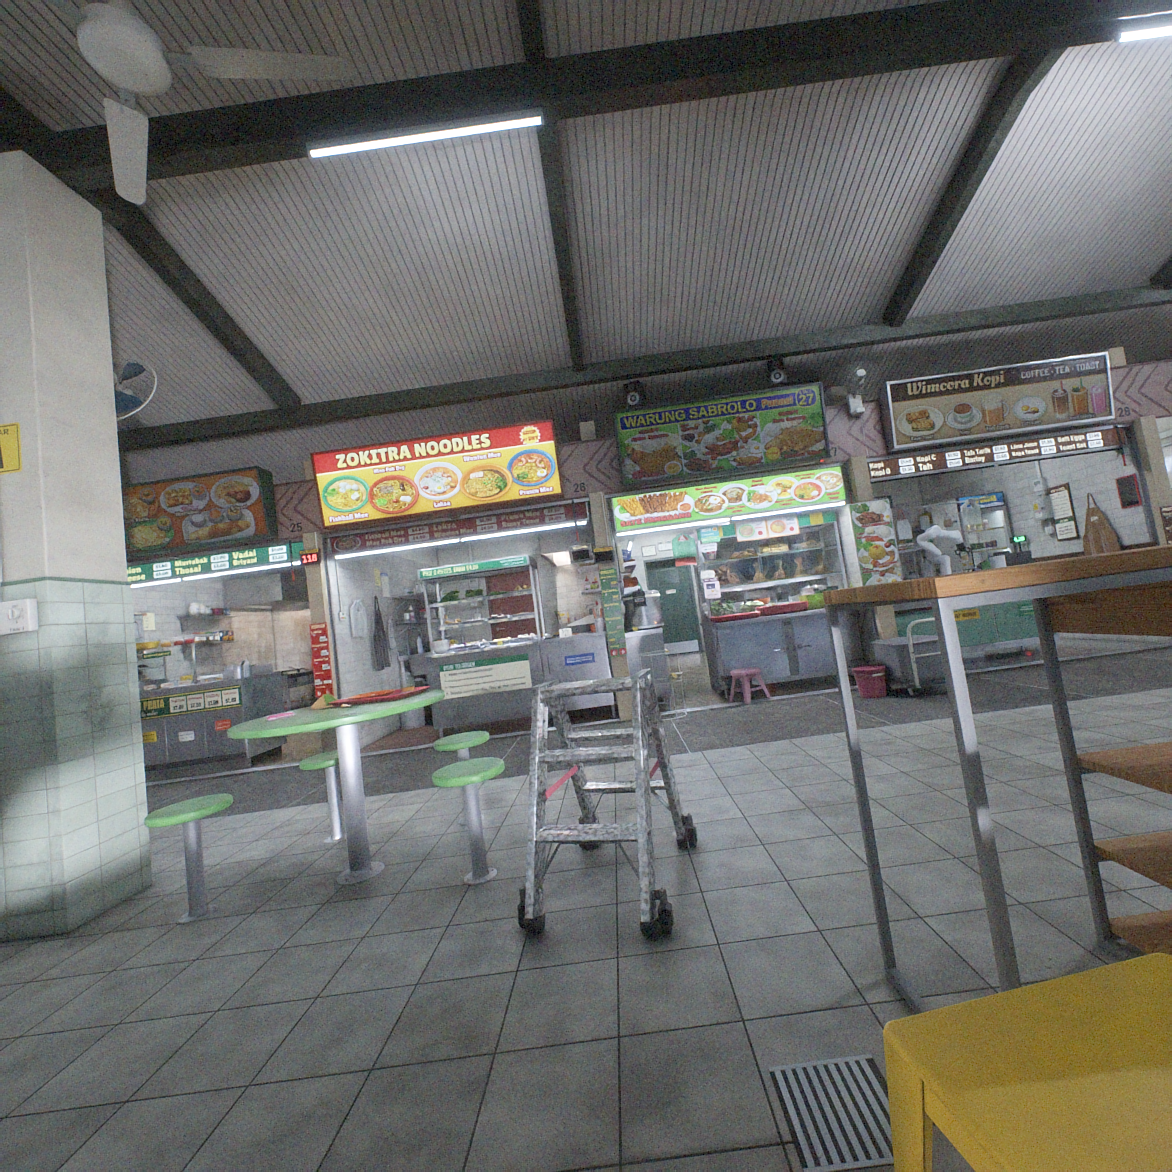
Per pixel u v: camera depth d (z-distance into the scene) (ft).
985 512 22.865
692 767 10.964
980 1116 1.795
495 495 17.047
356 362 15.408
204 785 15.898
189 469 18.781
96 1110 4.229
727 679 18.000
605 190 11.879
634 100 8.839
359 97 8.708
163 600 22.437
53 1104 4.354
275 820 11.346
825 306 15.580
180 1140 3.847
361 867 7.922
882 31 8.578
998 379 16.780
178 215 11.306
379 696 8.598
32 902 7.446
